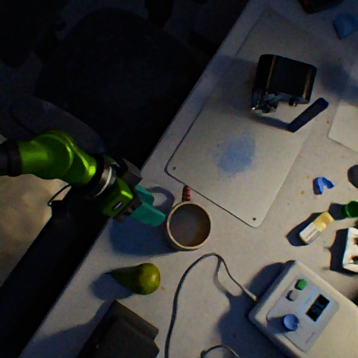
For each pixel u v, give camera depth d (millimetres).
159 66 1246
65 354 759
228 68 948
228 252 851
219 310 821
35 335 759
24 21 948
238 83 943
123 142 1176
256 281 847
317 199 911
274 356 818
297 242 880
